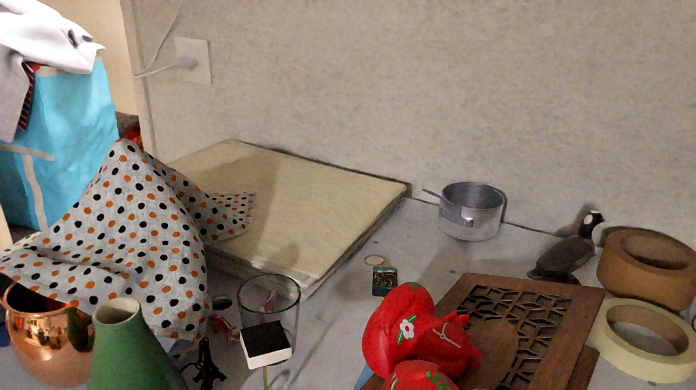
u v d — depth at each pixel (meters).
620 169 0.676
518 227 0.753
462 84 0.732
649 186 0.667
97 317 0.339
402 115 0.797
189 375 0.471
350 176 0.810
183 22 0.934
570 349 0.411
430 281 0.621
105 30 3.071
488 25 0.684
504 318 0.474
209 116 0.996
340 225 0.665
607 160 0.679
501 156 0.747
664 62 0.606
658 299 0.577
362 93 0.815
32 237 0.653
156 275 0.466
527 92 0.694
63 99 1.859
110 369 0.336
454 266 0.652
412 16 0.728
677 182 0.650
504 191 0.766
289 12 0.821
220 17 0.890
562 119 0.686
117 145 0.528
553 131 0.698
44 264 0.452
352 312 0.562
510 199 0.766
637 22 0.603
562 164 0.709
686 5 0.575
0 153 1.934
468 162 0.775
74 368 0.431
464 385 0.397
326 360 0.495
